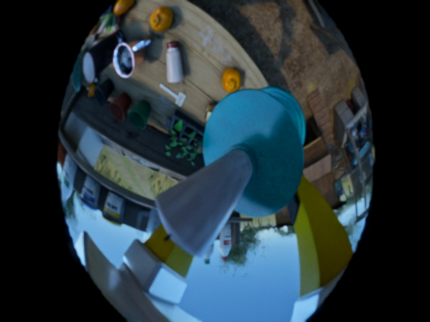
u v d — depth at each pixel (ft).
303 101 3.546
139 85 1.075
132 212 1.138
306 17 0.985
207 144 0.168
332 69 1.751
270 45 2.351
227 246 1.602
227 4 1.611
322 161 2.582
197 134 1.638
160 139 1.881
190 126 1.496
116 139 1.264
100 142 1.603
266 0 1.234
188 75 1.049
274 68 2.901
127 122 1.487
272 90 0.353
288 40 2.003
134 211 1.165
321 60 1.852
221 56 0.885
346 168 2.799
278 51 2.416
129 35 0.543
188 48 0.822
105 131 1.125
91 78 0.344
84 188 0.483
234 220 1.689
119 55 0.534
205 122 1.594
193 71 1.015
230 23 2.069
